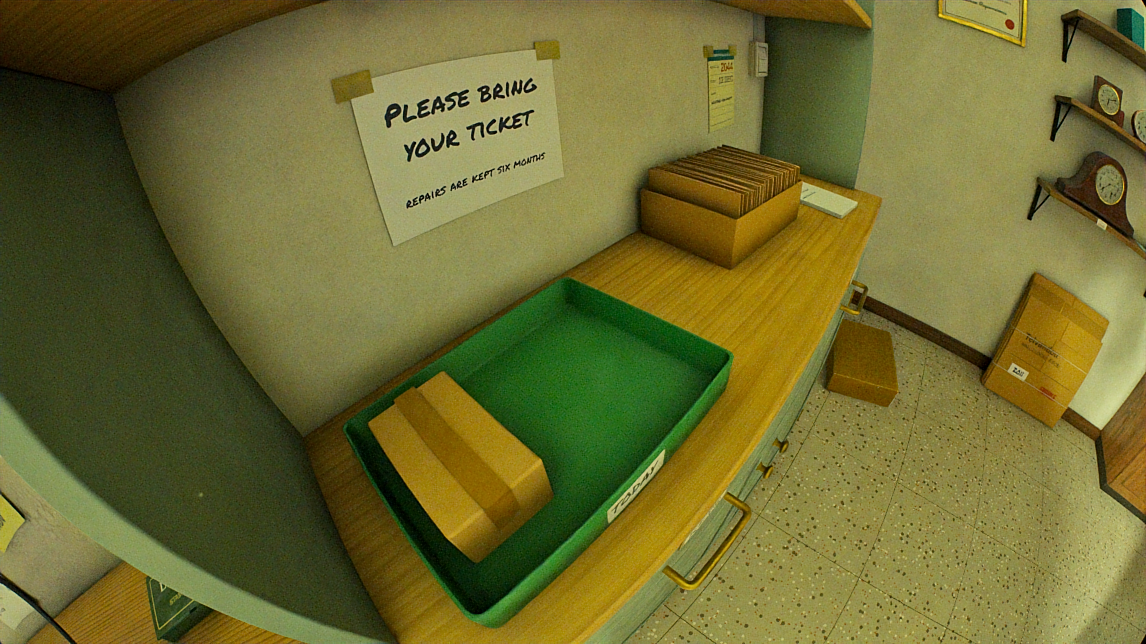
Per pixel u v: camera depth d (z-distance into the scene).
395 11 0.224
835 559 0.833
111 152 0.102
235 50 0.157
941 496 0.854
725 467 0.262
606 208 0.502
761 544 0.934
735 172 0.470
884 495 0.938
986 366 1.167
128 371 0.087
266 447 0.209
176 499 0.083
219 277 0.218
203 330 0.194
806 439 1.180
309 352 0.299
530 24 0.308
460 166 0.334
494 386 0.348
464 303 0.407
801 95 0.635
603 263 0.501
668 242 0.524
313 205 0.256
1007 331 0.997
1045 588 0.385
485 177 0.358
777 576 0.846
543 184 0.413
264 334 0.262
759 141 0.764
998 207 0.892
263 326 0.259
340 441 0.313
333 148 0.248
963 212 1.043
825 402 1.284
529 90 0.344
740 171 0.480
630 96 0.443
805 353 0.337
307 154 0.235
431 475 0.219
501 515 0.212
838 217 0.557
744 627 0.754
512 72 0.322
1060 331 0.740
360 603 0.179
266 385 0.276
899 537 0.811
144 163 0.141
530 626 0.189
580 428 0.303
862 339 1.367
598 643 0.305
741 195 0.411
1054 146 0.556
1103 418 0.563
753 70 0.610
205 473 0.114
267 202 0.227
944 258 1.203
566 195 0.444
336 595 0.159
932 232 1.206
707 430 0.290
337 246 0.285
